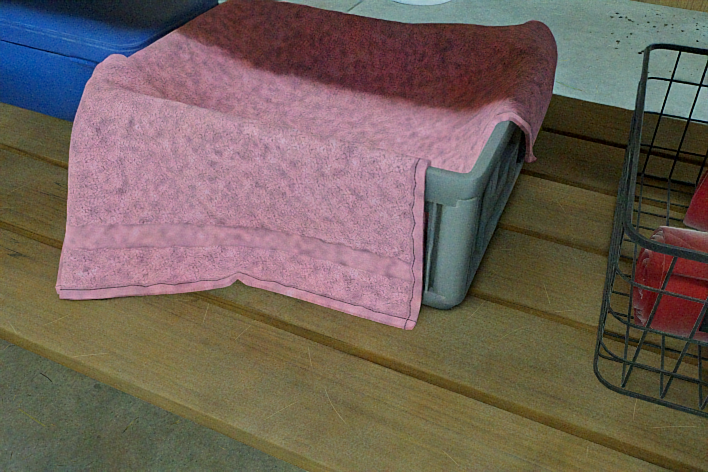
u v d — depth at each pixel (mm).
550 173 783
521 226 703
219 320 587
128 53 752
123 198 617
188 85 696
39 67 816
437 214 542
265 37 776
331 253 599
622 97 1471
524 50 696
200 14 836
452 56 725
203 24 739
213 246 630
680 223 712
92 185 608
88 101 605
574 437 500
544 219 713
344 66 762
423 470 476
